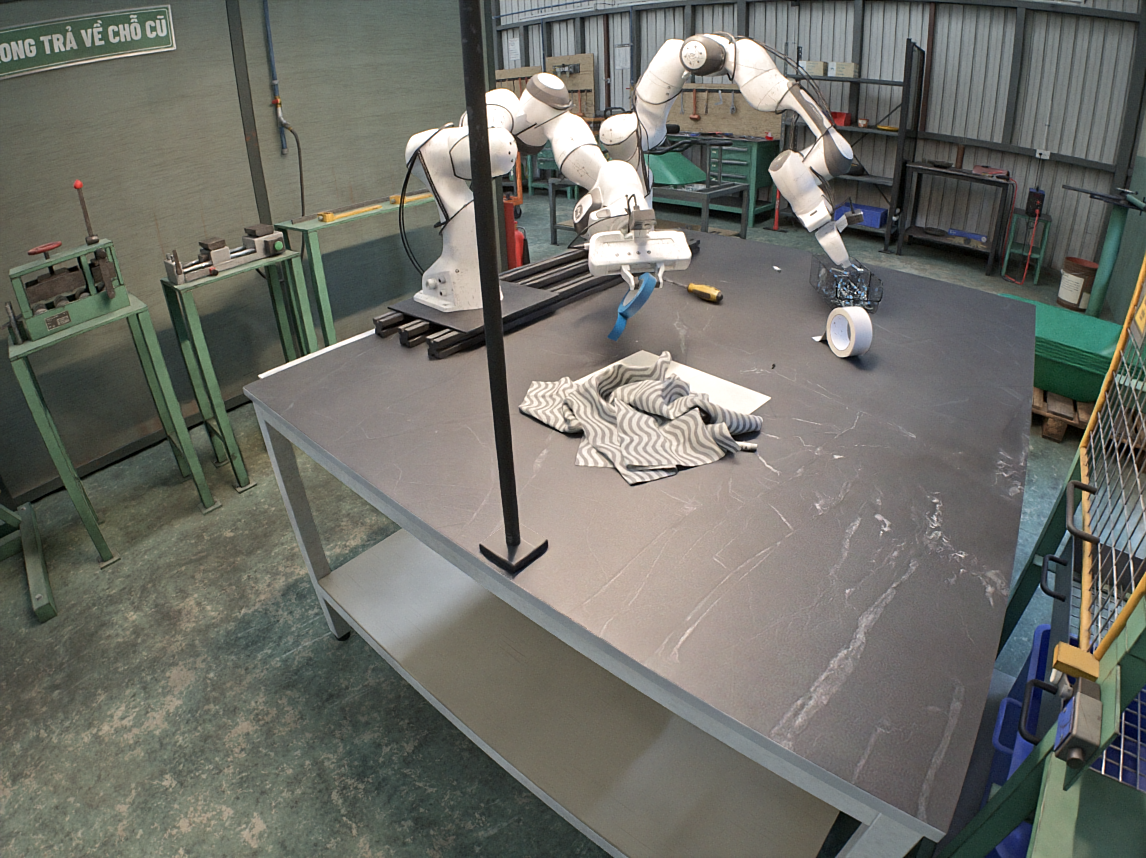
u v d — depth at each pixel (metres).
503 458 0.631
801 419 0.931
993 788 0.626
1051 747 0.493
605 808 0.873
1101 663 0.458
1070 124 3.776
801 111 1.273
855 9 4.556
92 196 1.910
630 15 6.090
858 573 0.627
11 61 1.506
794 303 1.421
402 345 1.278
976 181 4.029
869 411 0.943
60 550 1.788
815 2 4.846
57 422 2.045
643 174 1.631
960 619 0.548
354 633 1.514
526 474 0.838
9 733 1.136
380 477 0.845
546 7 6.765
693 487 0.792
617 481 0.813
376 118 2.760
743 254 1.841
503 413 0.605
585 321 1.348
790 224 5.781
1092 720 0.401
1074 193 3.974
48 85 1.640
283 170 2.498
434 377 1.127
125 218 2.039
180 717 1.251
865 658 0.525
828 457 0.833
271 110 2.352
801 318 1.329
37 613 1.461
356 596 1.321
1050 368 2.117
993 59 4.004
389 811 1.081
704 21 5.710
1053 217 4.184
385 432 0.956
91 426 2.165
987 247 4.331
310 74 2.423
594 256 1.102
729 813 0.845
